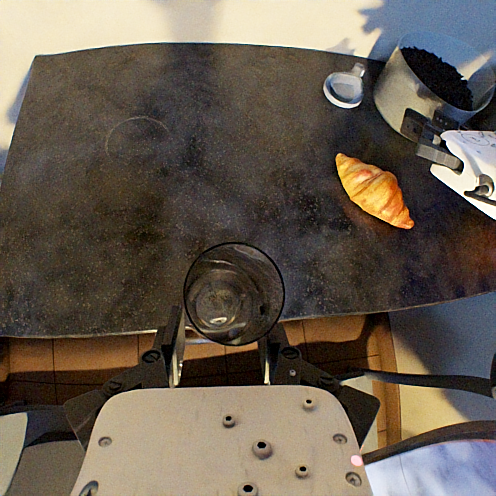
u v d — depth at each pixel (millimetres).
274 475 87
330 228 410
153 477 85
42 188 373
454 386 597
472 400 709
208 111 439
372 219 423
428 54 446
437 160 276
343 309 379
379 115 483
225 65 470
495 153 237
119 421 108
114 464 89
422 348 939
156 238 374
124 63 447
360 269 398
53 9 382
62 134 398
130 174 394
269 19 447
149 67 450
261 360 187
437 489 314
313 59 501
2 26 405
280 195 415
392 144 468
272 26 461
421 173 460
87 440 112
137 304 348
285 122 452
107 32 429
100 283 349
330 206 420
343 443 102
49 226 360
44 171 380
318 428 107
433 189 454
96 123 410
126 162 398
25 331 321
